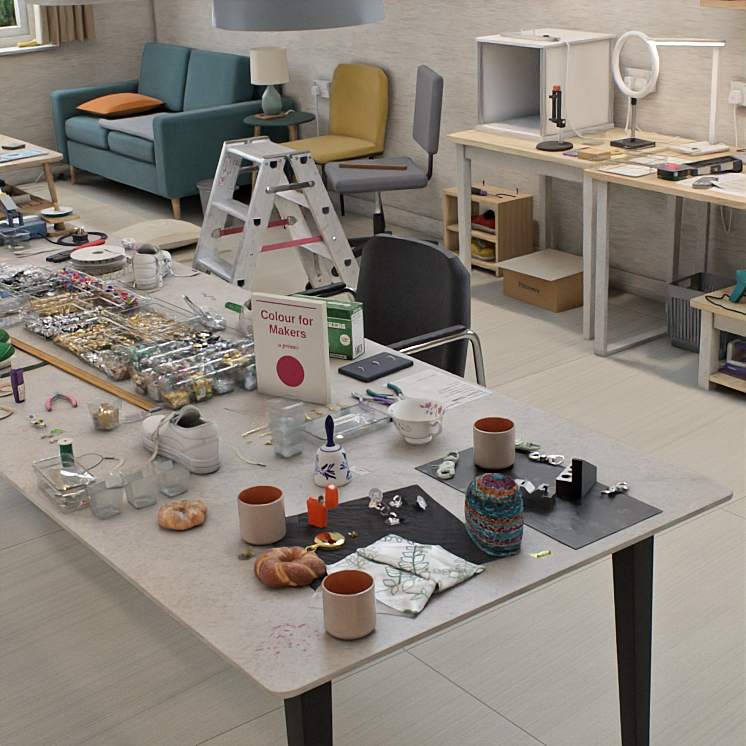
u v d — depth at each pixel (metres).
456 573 2.159
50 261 4.068
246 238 5.421
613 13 5.708
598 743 2.983
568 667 3.267
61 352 3.290
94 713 3.169
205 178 7.562
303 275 6.498
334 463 2.500
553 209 6.299
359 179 6.255
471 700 3.155
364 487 2.506
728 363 4.897
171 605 2.132
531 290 5.907
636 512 2.362
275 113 7.450
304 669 1.946
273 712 3.143
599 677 3.222
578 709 3.104
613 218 6.000
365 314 3.964
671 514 2.353
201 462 2.581
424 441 2.681
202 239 5.757
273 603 2.124
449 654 3.342
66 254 4.086
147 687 3.261
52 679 3.311
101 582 3.755
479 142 5.644
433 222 7.040
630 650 2.549
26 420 2.886
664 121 5.627
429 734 3.039
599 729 3.030
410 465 2.590
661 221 5.775
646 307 5.825
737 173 4.886
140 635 3.485
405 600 2.100
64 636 3.496
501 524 2.217
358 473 2.564
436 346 3.747
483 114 5.840
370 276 3.928
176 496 2.504
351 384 3.006
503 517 2.218
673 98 5.558
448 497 2.453
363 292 3.954
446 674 3.260
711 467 4.290
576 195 6.153
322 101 7.612
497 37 5.714
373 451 2.658
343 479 2.514
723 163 4.872
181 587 2.184
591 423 4.662
